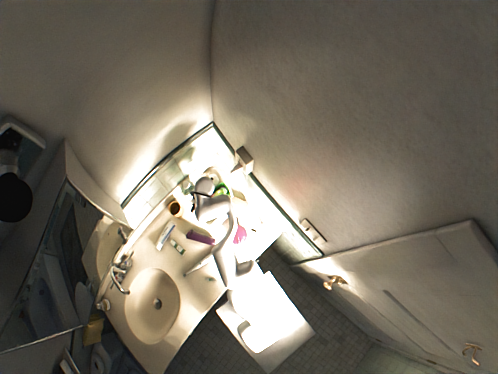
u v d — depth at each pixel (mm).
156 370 645
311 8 268
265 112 519
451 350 1143
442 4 212
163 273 848
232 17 330
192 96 540
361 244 748
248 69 432
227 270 714
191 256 920
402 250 586
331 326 2113
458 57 249
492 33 215
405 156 400
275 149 624
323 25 284
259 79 439
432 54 259
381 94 333
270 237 1220
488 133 302
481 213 406
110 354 425
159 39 224
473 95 275
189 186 816
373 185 501
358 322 2054
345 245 831
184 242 901
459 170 366
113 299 523
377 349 2229
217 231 1030
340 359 2105
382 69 302
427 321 1002
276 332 1006
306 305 2000
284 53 354
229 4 303
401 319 1198
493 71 244
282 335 1258
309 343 1954
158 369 657
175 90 439
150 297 791
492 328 705
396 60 284
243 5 298
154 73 298
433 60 264
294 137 528
